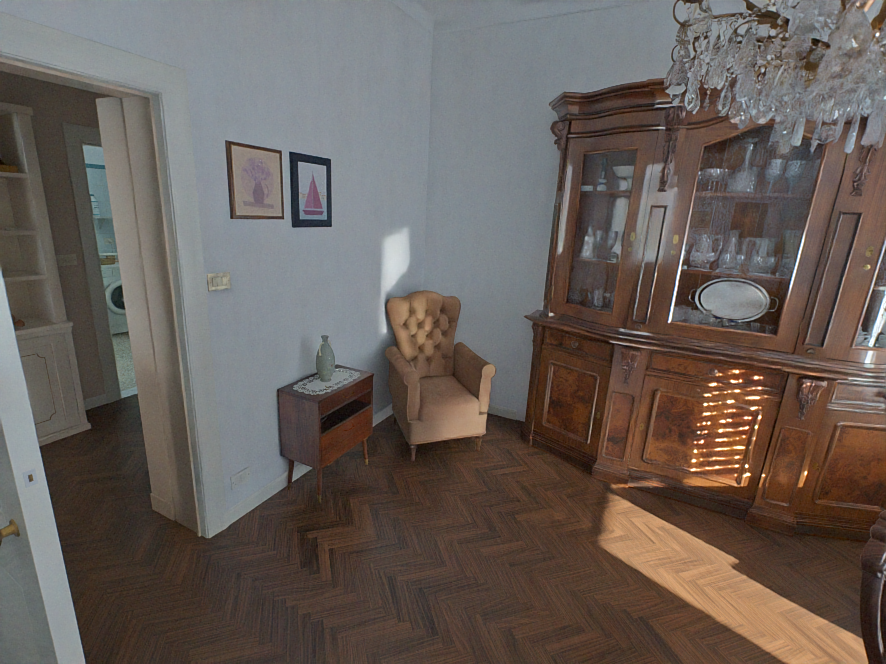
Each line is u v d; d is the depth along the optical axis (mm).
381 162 3050
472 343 3774
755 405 2454
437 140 3531
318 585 2006
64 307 3028
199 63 1830
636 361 2656
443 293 3801
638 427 2773
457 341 3838
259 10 2035
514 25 3089
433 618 1871
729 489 2607
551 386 3125
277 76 2181
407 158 3331
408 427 2954
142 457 2928
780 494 2472
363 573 2084
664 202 2489
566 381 3030
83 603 1861
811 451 2363
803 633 1886
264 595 1941
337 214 2735
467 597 1982
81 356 3455
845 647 1832
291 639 1751
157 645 1701
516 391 3680
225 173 2016
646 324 2668
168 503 2350
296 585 2000
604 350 2794
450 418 2994
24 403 776
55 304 2980
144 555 2126
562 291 3025
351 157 2765
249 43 2017
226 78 1946
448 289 3770
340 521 2422
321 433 2450
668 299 2593
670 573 2174
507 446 3295
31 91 2943
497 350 3680
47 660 931
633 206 2576
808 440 2355
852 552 2378
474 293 3666
